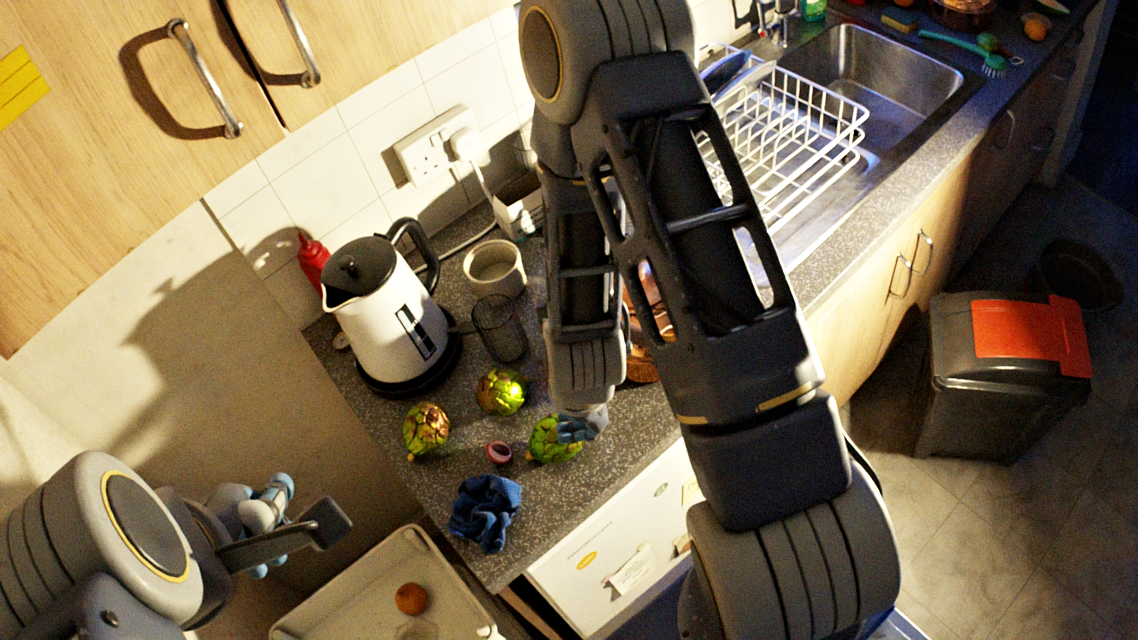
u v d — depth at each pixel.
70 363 0.901
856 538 0.362
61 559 0.162
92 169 0.535
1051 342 1.326
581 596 1.131
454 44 1.074
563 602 1.091
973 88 1.283
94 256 0.581
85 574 0.163
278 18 0.586
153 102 0.546
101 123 0.518
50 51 0.445
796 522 0.374
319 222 1.099
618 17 0.391
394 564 1.249
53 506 0.169
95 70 0.487
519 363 1.061
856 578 0.362
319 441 1.391
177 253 0.953
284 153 0.984
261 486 1.343
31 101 0.455
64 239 0.547
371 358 1.000
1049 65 1.547
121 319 0.936
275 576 1.529
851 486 0.382
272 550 0.266
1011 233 2.141
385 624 1.183
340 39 0.645
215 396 1.146
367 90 1.020
